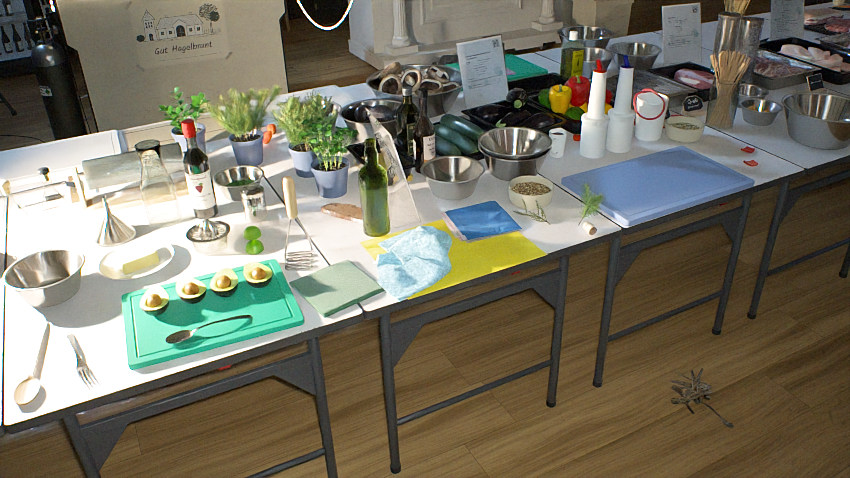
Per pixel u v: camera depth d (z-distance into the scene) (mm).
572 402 2427
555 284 2148
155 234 2026
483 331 2781
